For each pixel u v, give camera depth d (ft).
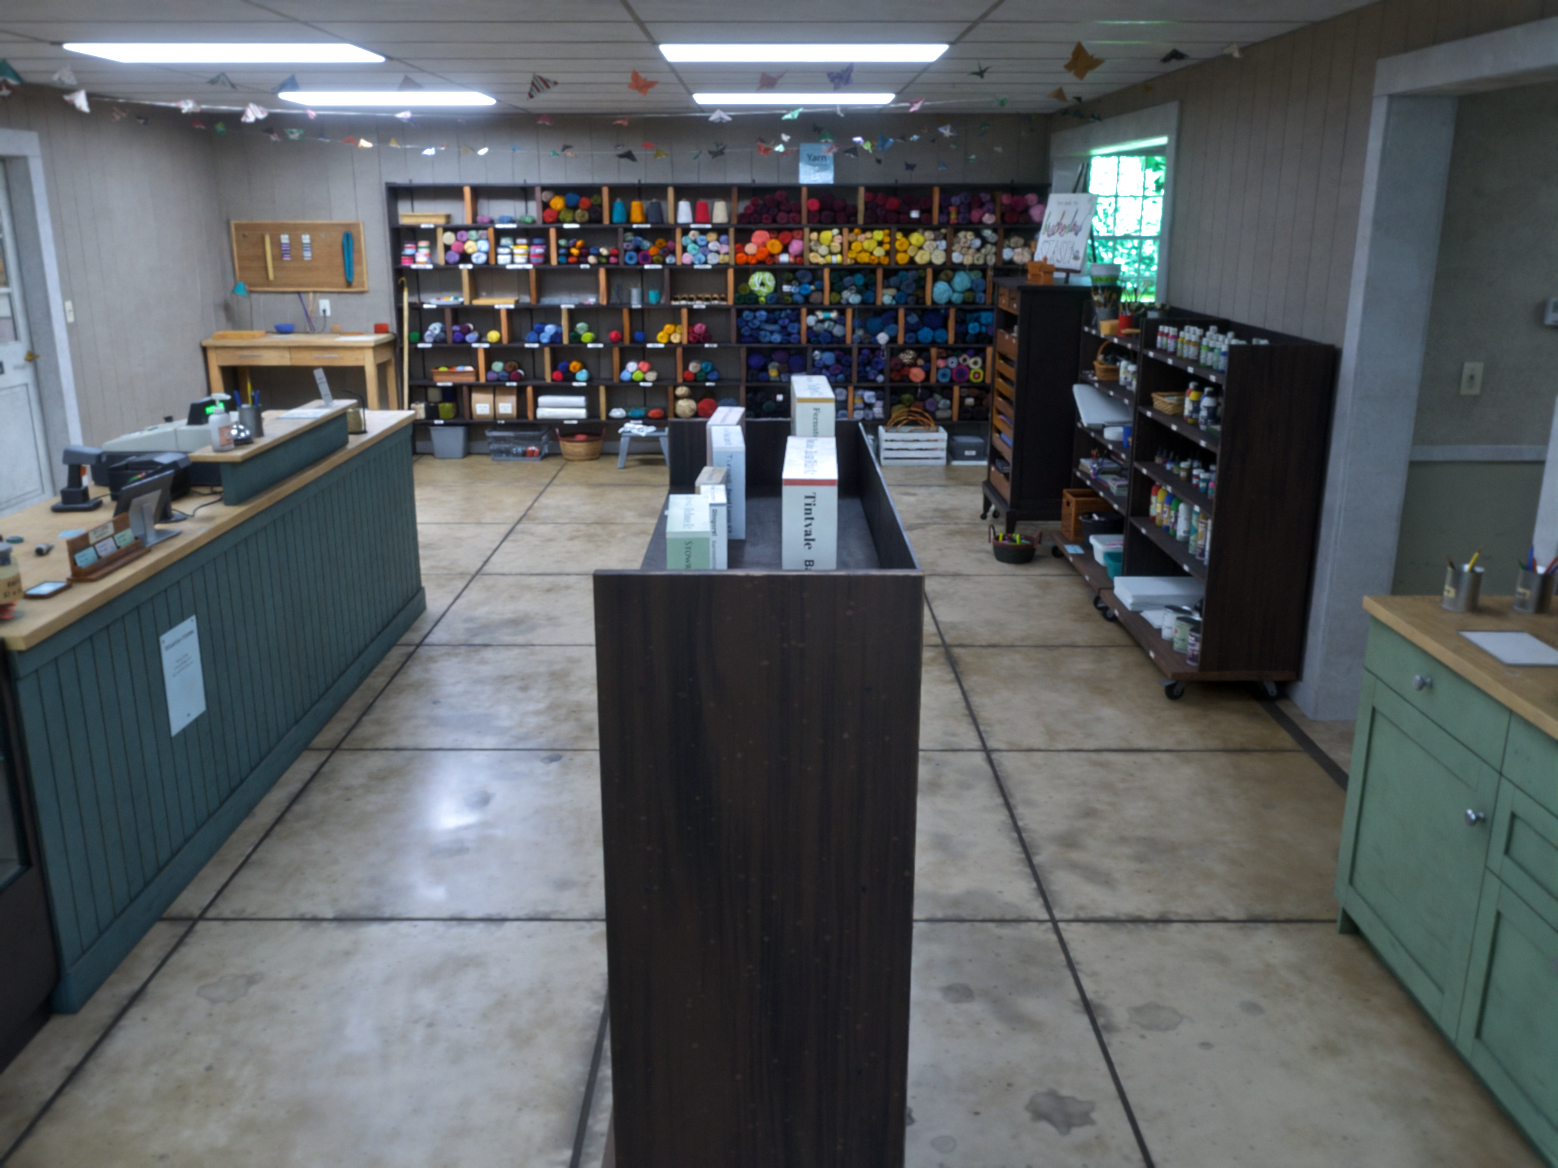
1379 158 13.911
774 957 5.147
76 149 24.739
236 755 12.983
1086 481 21.732
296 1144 8.568
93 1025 9.813
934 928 11.139
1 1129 8.706
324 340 30.016
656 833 5.001
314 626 15.193
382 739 15.091
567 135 30.635
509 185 30.194
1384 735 10.154
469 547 23.614
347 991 10.240
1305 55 16.003
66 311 24.362
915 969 10.539
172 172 28.700
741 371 31.369
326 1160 8.424
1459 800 9.046
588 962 10.635
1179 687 16.232
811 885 5.060
